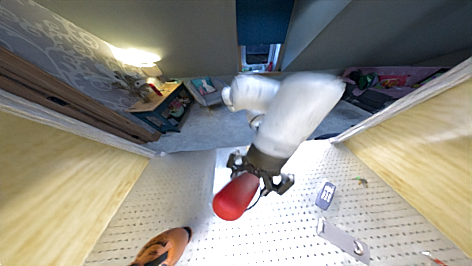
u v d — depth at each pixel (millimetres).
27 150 271
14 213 246
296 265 315
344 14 1021
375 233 361
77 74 906
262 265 317
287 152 136
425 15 1101
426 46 1703
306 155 607
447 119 321
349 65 2232
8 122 253
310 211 412
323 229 370
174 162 601
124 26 981
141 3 803
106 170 419
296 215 404
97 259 337
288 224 385
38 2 751
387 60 2121
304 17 1440
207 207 433
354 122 1836
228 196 158
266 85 155
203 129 1827
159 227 391
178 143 1593
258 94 154
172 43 1238
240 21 1611
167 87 1804
